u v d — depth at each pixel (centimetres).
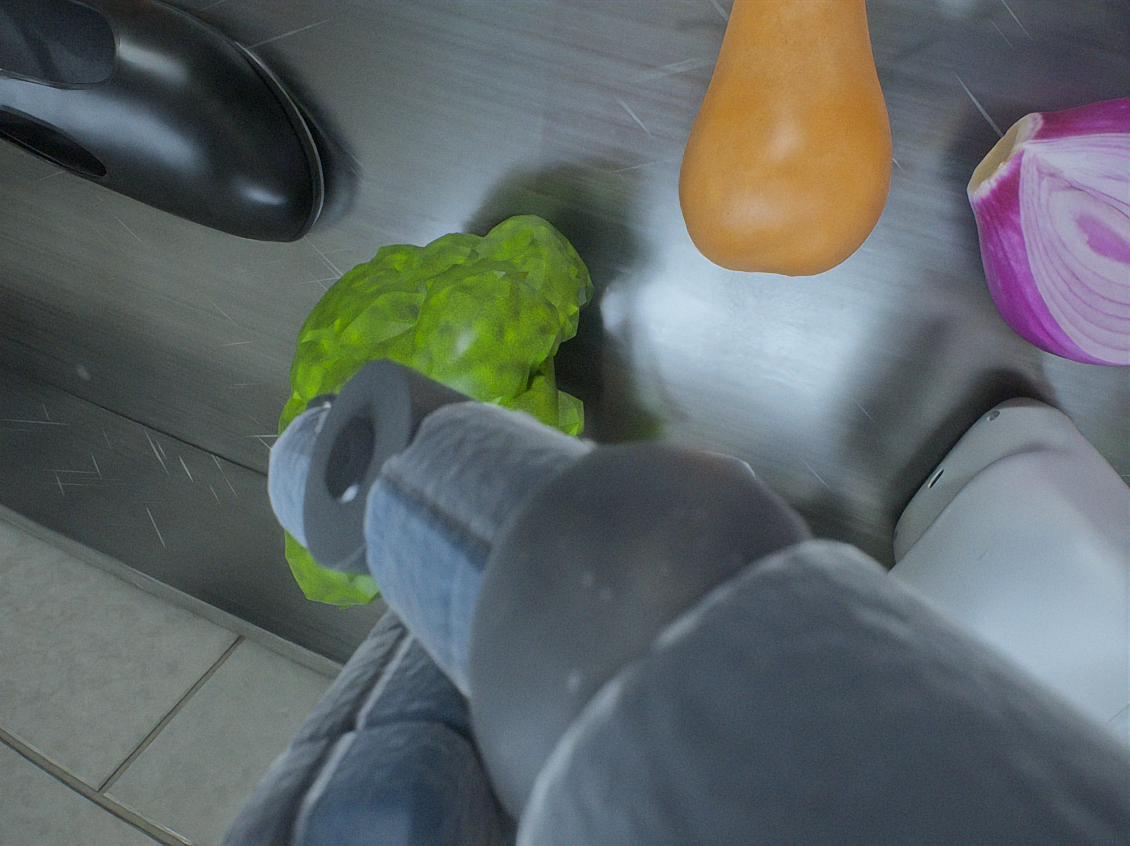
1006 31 18.8
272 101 25.8
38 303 38.5
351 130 26.9
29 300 38.6
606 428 29.6
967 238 21.6
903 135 20.8
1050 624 15.5
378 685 5.0
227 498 36.7
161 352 36.9
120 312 36.5
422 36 24.2
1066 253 16.7
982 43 19.2
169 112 24.5
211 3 26.3
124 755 25.8
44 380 41.8
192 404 38.1
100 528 33.2
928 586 17.9
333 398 6.8
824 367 25.1
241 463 39.2
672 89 22.3
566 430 19.1
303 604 31.9
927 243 22.0
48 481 35.0
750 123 16.7
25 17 25.7
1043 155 16.5
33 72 27.1
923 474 25.8
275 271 31.6
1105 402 22.5
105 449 37.9
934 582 17.7
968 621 16.9
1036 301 16.9
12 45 26.3
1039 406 21.7
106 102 23.8
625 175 24.1
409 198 27.4
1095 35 18.2
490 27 23.3
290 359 34.0
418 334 17.6
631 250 25.4
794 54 16.4
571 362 28.6
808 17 16.4
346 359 17.4
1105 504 16.3
